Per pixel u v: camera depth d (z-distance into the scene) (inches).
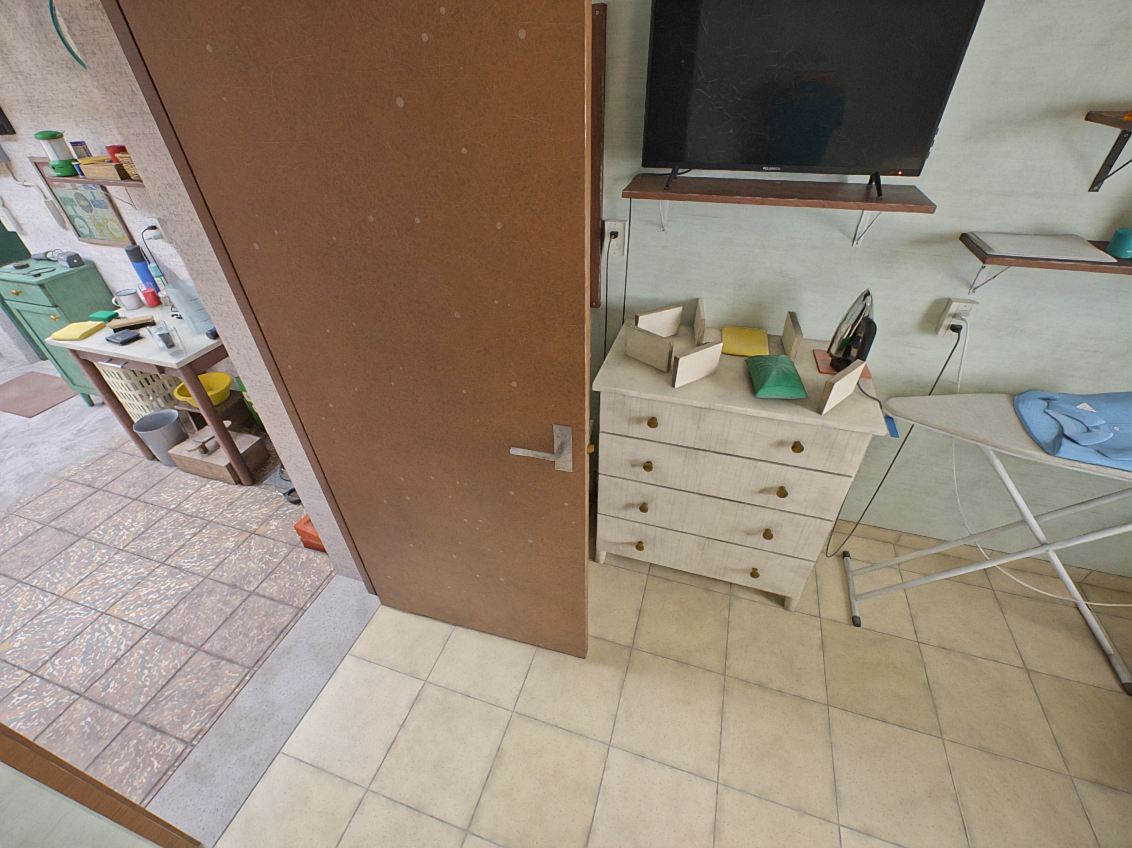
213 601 78.27
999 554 78.92
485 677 67.78
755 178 59.40
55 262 106.53
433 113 32.08
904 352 65.73
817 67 47.51
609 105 59.67
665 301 71.87
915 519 80.27
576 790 57.19
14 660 71.22
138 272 98.42
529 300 38.18
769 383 54.79
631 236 67.95
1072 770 57.67
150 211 92.80
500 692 66.15
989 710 63.03
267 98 34.52
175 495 97.63
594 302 74.16
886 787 56.76
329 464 58.35
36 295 101.17
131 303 97.13
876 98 47.50
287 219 39.92
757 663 68.49
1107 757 58.63
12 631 74.89
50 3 72.83
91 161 83.09
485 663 69.34
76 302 104.80
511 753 60.36
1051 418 54.84
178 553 86.07
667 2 48.14
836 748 60.01
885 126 48.49
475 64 29.77
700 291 69.43
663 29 49.43
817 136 50.61
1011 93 48.51
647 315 65.71
